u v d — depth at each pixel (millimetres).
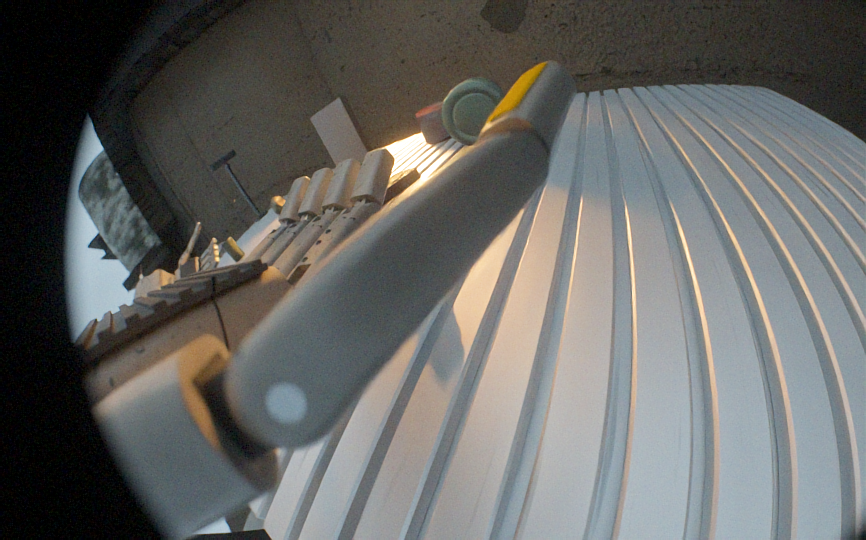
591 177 207
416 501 73
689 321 109
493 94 306
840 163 128
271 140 1004
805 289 81
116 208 552
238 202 1019
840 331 59
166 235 1285
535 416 100
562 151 265
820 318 69
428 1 706
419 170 367
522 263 155
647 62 699
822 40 328
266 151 1012
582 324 114
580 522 57
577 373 98
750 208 139
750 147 181
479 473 78
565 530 56
